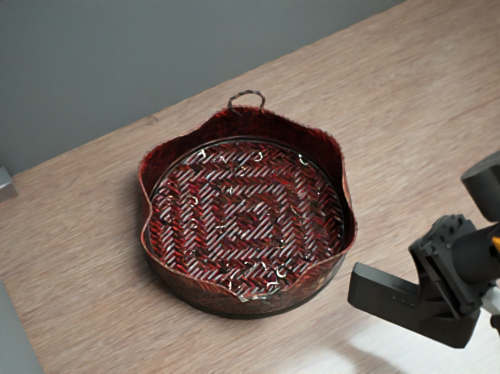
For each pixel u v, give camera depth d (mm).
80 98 1003
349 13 1164
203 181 1050
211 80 1122
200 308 954
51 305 968
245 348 933
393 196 1037
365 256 992
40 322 956
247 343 937
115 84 1017
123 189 1052
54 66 929
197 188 1045
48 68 927
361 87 1132
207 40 1040
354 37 1182
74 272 990
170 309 961
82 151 1086
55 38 892
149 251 962
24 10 834
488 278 691
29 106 965
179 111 1118
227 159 1068
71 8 866
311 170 1055
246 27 1061
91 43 929
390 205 1030
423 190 1041
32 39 875
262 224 1014
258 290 966
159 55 1014
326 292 968
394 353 926
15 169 1057
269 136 1071
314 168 1057
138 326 951
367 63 1155
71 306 966
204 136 1060
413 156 1069
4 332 744
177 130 1101
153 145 1088
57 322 956
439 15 1201
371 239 1005
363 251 996
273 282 971
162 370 922
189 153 1068
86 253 1004
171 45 1010
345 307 957
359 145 1080
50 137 1038
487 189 626
